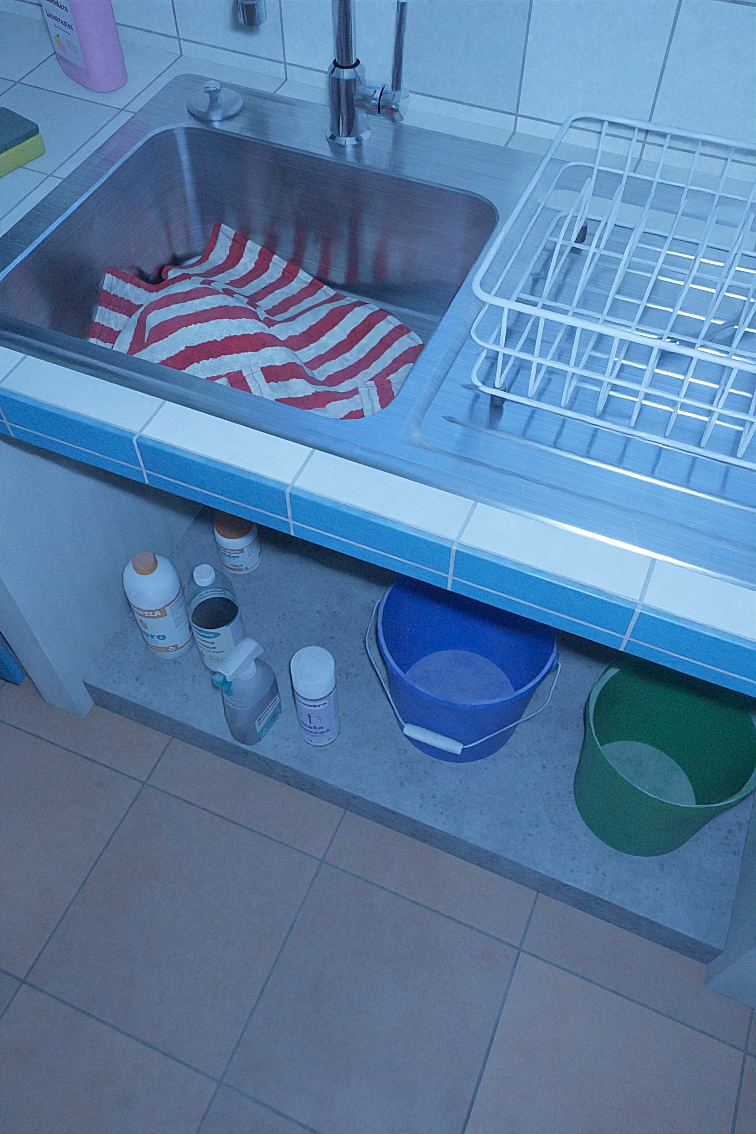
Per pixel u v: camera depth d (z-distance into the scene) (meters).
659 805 1.171
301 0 1.081
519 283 0.898
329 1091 1.291
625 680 1.339
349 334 1.123
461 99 1.091
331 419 0.821
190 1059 1.315
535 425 0.824
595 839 1.402
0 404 0.857
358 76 1.017
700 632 0.695
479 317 0.792
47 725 1.614
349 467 0.791
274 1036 1.330
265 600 1.656
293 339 1.103
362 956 1.391
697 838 1.403
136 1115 1.277
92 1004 1.356
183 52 1.196
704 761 1.396
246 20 0.810
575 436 0.816
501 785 1.452
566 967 1.382
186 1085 1.296
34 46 1.211
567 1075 1.302
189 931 1.413
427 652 1.578
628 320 0.906
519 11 0.994
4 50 1.204
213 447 0.805
